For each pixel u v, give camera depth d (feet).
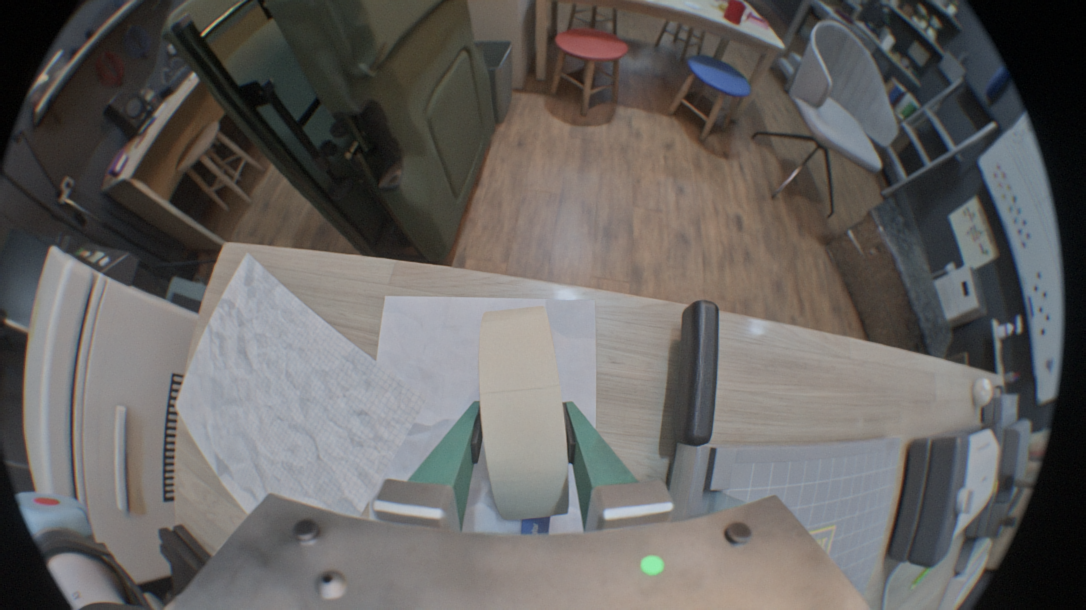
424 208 2.517
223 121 4.072
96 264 0.508
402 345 0.769
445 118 2.389
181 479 0.633
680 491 0.566
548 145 4.151
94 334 0.415
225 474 0.650
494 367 0.394
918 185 3.167
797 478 0.549
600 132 4.222
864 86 2.194
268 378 0.743
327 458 0.684
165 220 2.850
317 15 0.821
